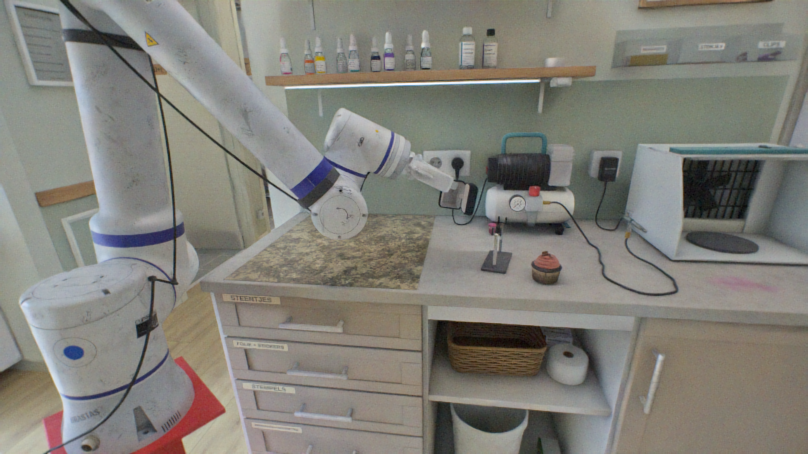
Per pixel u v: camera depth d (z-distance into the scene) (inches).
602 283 31.68
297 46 46.44
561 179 41.31
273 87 48.65
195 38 21.24
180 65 21.27
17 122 62.29
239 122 22.95
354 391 36.57
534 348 37.33
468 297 30.28
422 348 34.34
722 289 30.28
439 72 39.07
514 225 46.57
